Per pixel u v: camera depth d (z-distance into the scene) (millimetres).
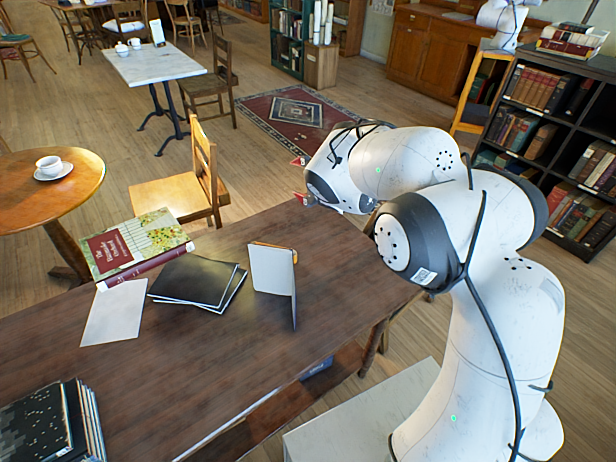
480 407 378
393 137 446
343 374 1429
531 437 438
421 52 3994
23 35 4000
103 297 1009
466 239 346
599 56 1908
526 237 389
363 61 5165
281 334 936
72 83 4195
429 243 339
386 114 3772
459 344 379
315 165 719
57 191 1414
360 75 4695
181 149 3092
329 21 3900
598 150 1910
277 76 4577
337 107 3864
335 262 1138
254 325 954
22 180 1465
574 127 1944
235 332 937
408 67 4230
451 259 339
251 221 1279
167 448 729
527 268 338
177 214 1742
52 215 1303
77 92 3992
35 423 625
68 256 1724
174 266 1071
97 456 676
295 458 729
